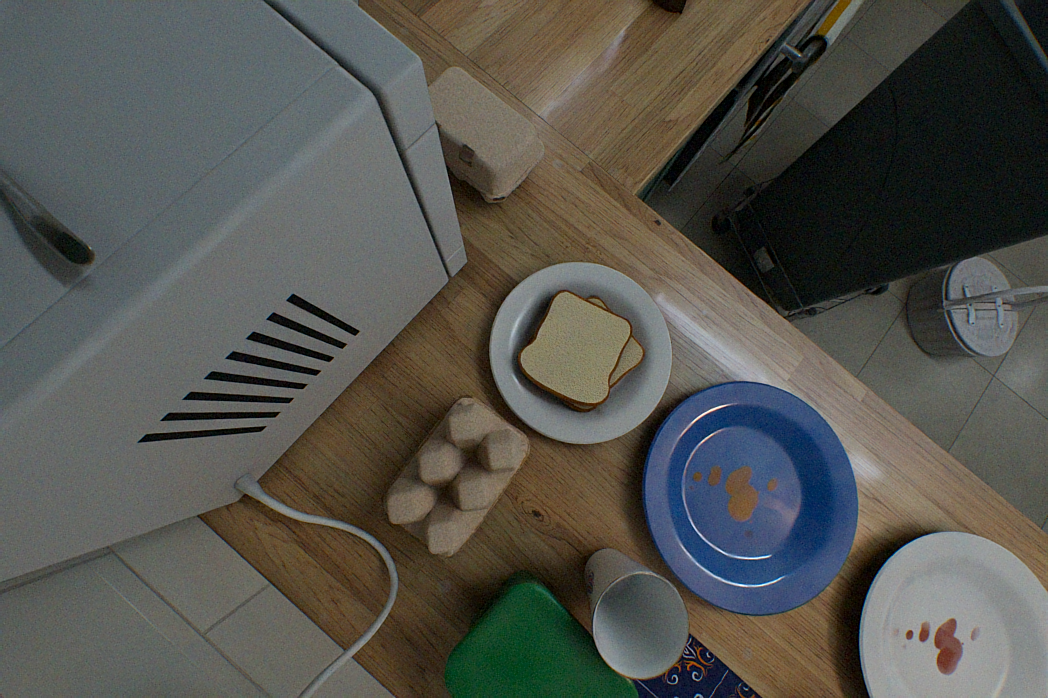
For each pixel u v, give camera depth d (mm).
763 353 459
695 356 452
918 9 1732
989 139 701
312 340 280
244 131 168
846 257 1038
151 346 173
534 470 418
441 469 344
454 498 372
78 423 170
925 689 412
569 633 325
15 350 148
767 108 992
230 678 283
